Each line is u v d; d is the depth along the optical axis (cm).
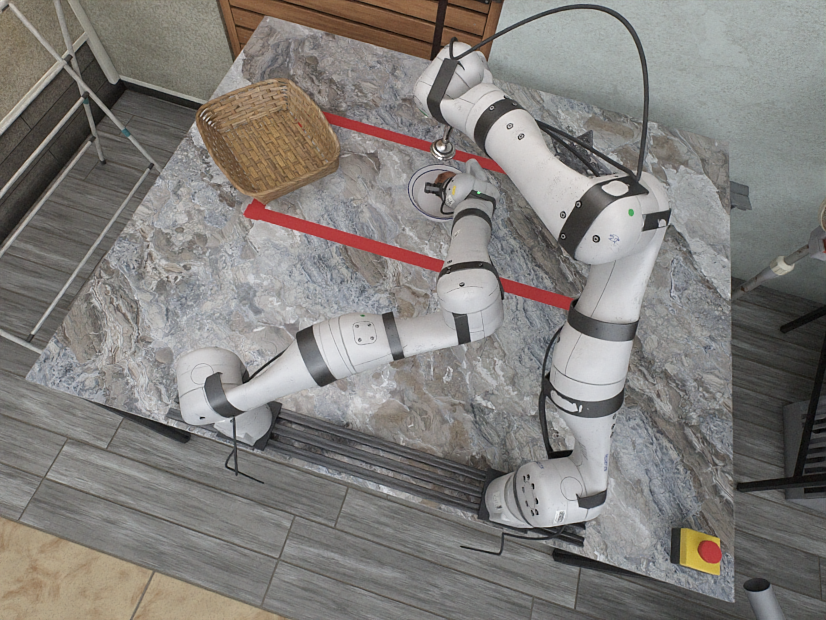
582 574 174.0
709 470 106.4
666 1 140.2
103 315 109.4
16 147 201.7
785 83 150.1
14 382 185.0
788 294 232.9
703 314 123.0
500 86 151.6
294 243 121.5
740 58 147.7
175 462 178.0
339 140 136.8
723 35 143.5
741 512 187.9
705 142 149.0
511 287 121.5
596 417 60.1
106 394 102.2
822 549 184.7
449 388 109.1
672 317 121.9
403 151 137.1
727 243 133.3
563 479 68.3
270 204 125.8
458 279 67.7
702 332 120.8
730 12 137.8
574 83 171.1
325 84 145.5
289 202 126.5
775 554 182.5
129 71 234.8
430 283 120.0
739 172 182.7
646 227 49.0
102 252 211.1
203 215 122.6
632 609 170.7
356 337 68.6
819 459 198.4
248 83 143.0
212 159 130.2
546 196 52.9
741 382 211.3
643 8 143.6
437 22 169.0
